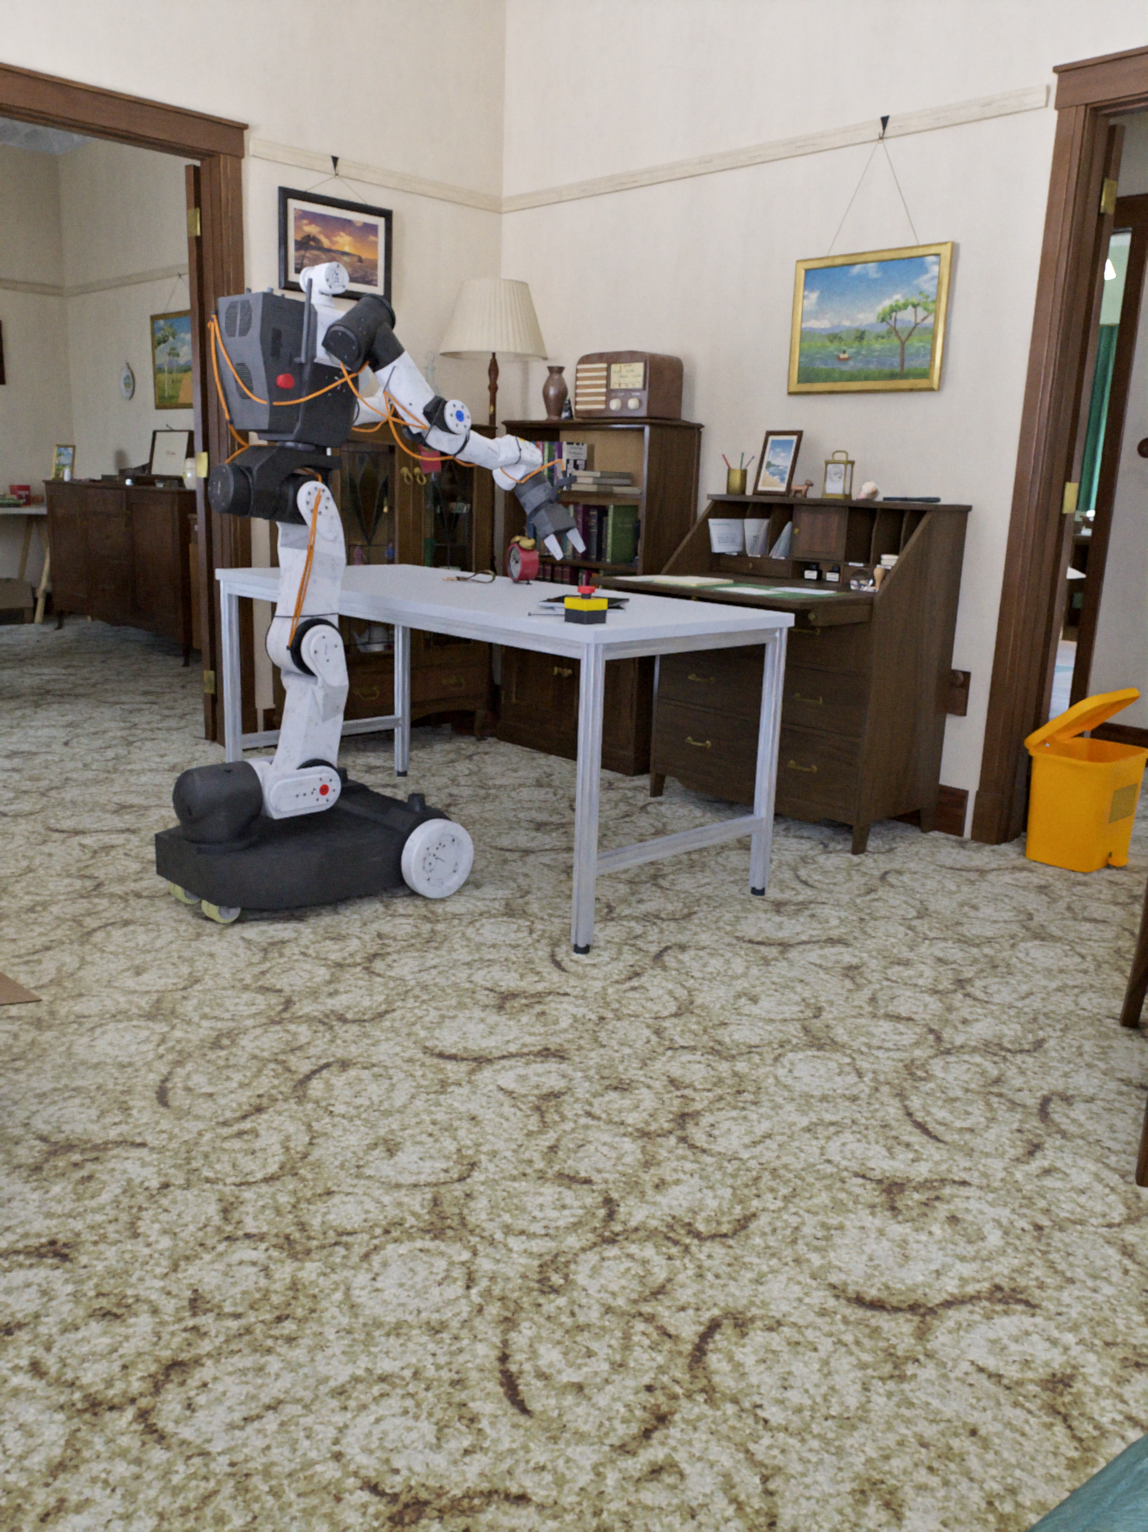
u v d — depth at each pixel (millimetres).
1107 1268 1727
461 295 4700
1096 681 5085
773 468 4069
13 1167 1871
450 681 4799
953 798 3848
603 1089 2174
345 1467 1333
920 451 3794
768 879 3235
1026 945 2947
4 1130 1972
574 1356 1513
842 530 3815
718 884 3308
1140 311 4769
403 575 3779
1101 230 3492
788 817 4002
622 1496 1309
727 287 4243
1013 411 3564
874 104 3755
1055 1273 1711
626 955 2790
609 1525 1272
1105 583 5006
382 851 3030
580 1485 1321
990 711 3719
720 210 4222
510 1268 1675
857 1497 1320
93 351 7963
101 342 7860
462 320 4670
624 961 2755
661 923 3000
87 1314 1556
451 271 4895
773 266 4095
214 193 4212
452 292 4917
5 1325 1532
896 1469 1359
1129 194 4746
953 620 3738
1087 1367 1530
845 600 3362
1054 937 3008
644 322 4536
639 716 4436
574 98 4642
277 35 4228
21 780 4100
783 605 3261
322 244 4455
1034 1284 1685
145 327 7398
